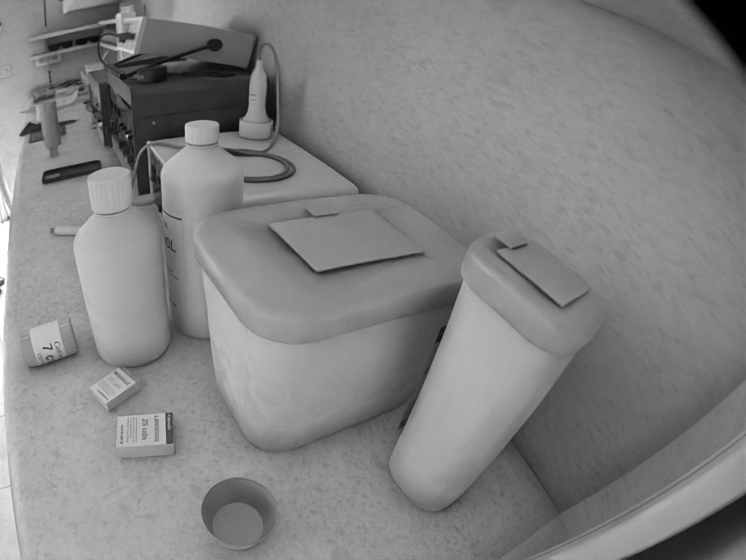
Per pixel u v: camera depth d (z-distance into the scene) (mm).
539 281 238
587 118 243
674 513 138
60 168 953
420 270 359
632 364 302
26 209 831
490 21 271
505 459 482
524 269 245
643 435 303
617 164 238
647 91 161
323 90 610
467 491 455
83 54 1946
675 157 172
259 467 468
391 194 576
